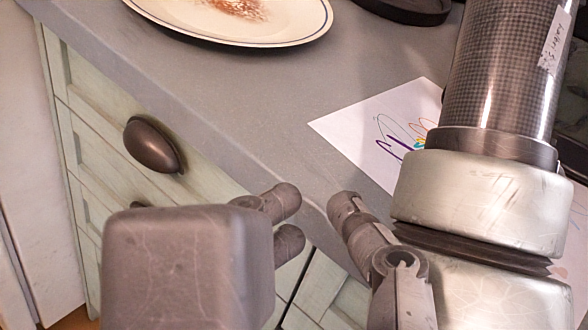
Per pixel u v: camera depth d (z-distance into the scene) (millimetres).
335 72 476
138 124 494
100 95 556
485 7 198
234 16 501
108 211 696
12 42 582
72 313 1111
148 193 575
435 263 167
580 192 421
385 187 357
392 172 373
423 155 191
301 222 342
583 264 347
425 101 476
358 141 394
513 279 158
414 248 160
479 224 169
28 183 740
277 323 510
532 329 155
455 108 198
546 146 182
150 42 430
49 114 693
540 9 187
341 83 462
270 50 476
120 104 533
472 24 202
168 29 456
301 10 545
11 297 873
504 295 156
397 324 127
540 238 169
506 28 189
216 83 407
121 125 556
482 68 192
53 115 664
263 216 66
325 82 456
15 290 871
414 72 522
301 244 202
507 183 169
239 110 385
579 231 377
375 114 433
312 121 399
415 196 188
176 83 392
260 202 181
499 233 167
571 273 337
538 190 170
